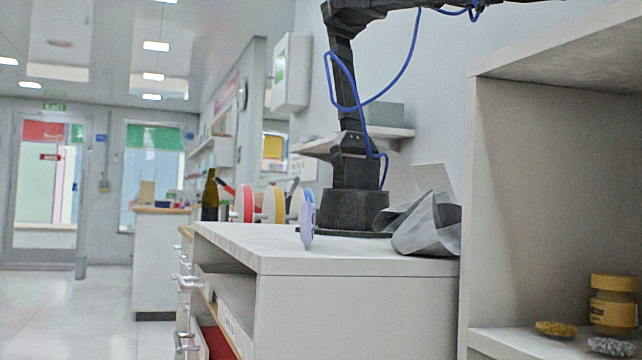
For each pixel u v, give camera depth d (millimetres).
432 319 626
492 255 603
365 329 603
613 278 572
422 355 621
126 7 3893
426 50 1608
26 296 5453
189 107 8069
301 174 2780
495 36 1287
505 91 616
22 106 7880
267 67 5434
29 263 7881
